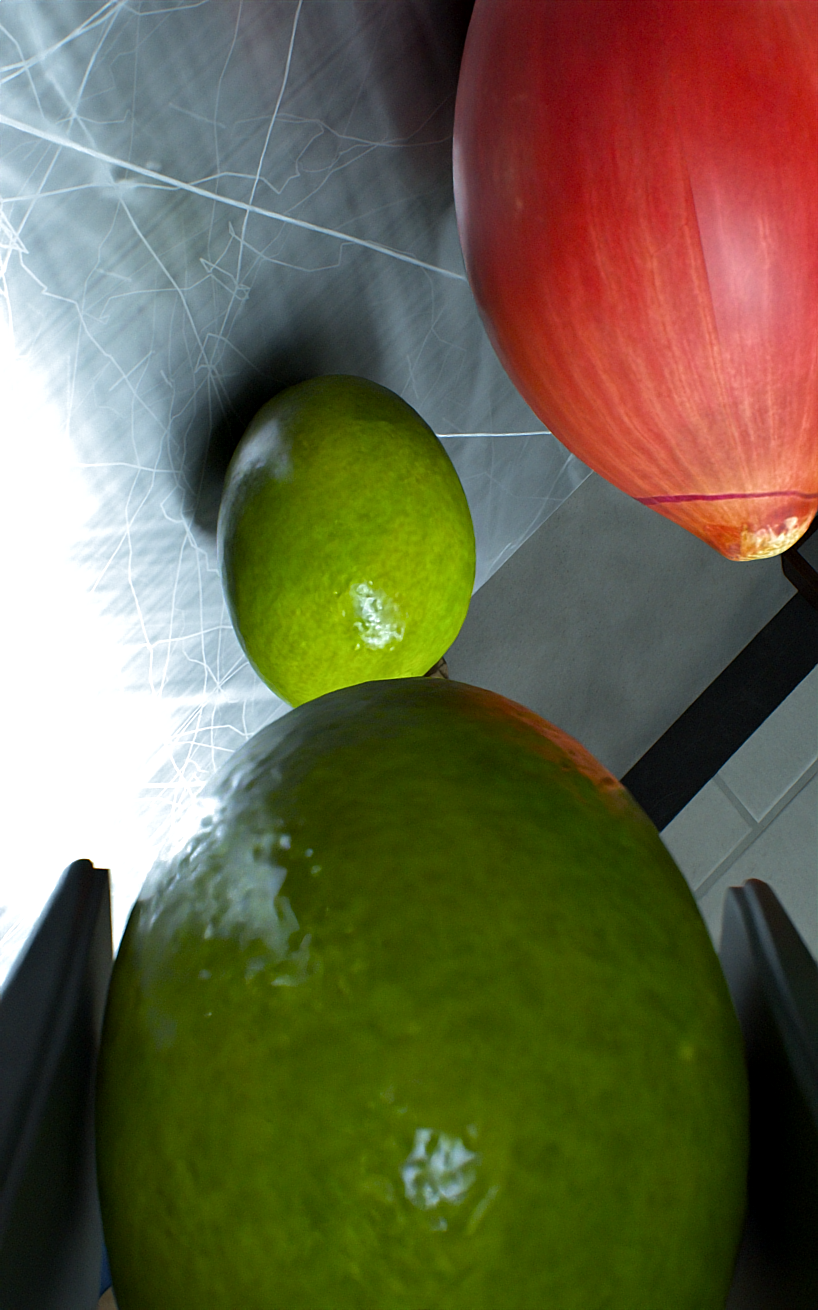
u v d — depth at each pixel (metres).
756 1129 0.098
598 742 2.366
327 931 0.082
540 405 0.225
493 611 2.011
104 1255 2.173
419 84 0.241
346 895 0.083
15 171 0.206
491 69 0.212
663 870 0.092
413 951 0.081
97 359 0.230
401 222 0.254
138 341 0.233
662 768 2.460
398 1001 0.080
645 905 0.088
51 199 0.211
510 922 0.083
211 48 0.215
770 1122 0.095
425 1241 0.079
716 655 2.461
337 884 0.084
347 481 0.232
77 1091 0.093
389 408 0.241
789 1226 0.091
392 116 0.241
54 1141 0.087
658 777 2.456
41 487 0.236
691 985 0.088
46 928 0.096
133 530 0.252
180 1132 0.083
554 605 2.093
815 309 0.203
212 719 0.289
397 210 0.252
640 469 0.221
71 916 0.098
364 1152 0.079
